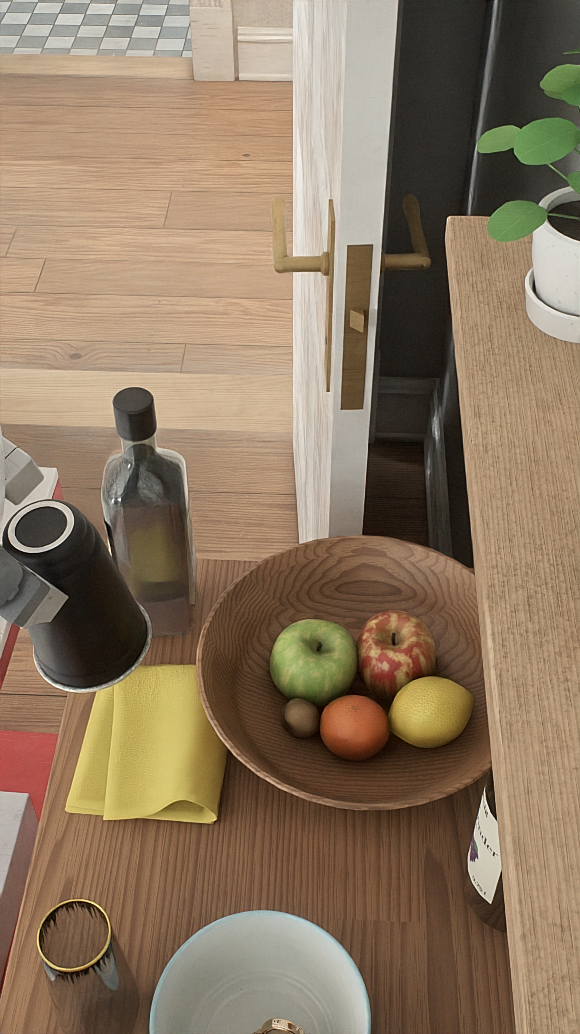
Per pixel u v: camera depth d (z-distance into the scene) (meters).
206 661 0.959
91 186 3.301
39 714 2.025
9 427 2.564
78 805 0.939
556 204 0.659
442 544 2.114
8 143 3.480
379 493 2.414
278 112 3.618
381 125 0.943
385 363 2.395
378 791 0.924
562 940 0.416
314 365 1.661
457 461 2.033
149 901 0.885
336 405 1.168
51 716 2.022
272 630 1.038
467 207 2.006
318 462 1.628
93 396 2.639
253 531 2.337
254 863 0.907
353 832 0.926
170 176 3.340
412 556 1.046
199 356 2.743
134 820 0.934
